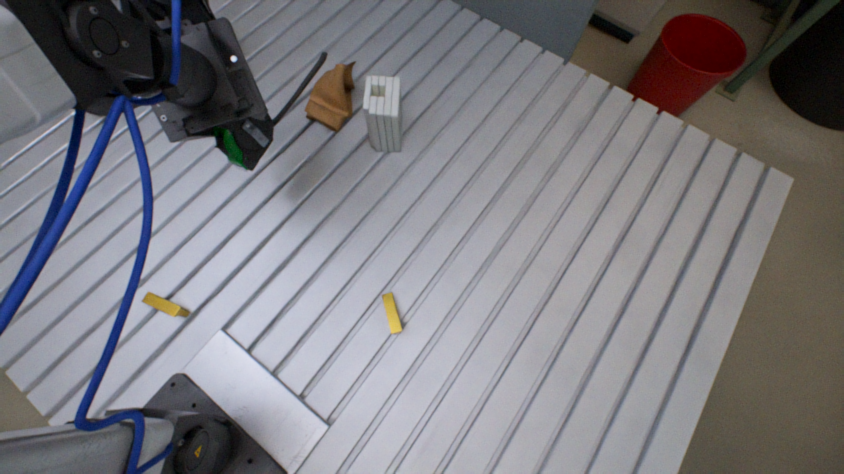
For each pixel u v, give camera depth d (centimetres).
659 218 57.1
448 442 45.2
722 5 179.9
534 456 44.8
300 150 60.8
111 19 21.6
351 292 52.0
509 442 45.4
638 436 45.7
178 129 37.7
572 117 64.2
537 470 45.2
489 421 46.1
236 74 38.5
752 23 175.5
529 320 52.1
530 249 54.9
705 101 157.1
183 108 36.8
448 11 73.7
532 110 64.7
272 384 46.3
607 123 63.8
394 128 54.7
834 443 108.9
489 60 69.0
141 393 46.7
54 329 49.5
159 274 52.6
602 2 165.8
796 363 117.3
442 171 61.1
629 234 56.0
